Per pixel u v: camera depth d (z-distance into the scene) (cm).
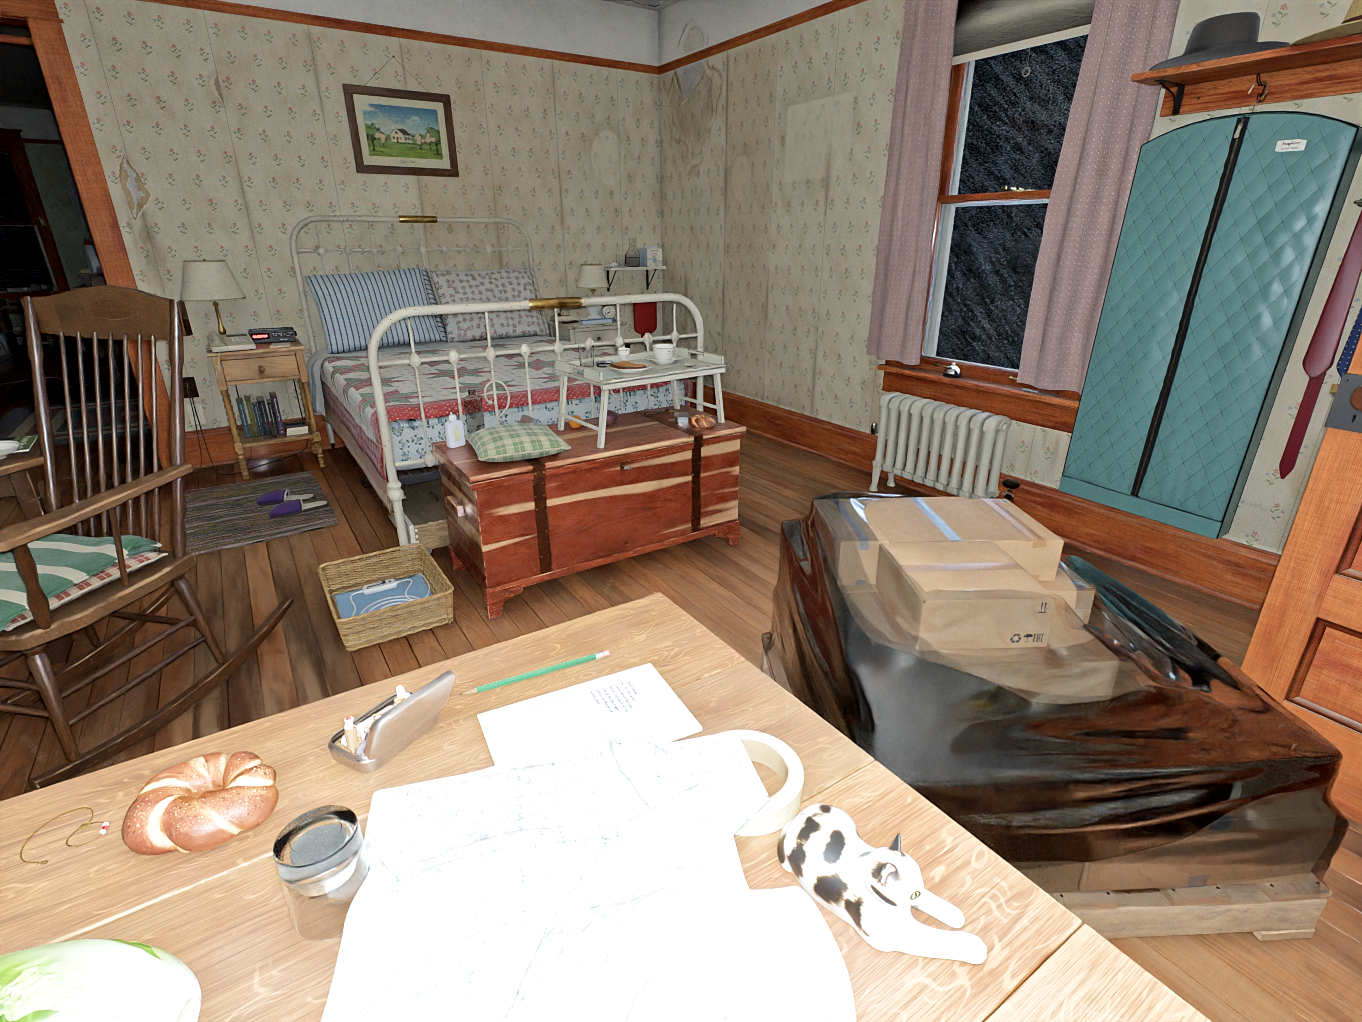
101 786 62.3
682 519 266.5
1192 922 123.0
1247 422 220.1
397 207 402.1
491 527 222.4
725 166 426.7
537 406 280.7
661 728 68.9
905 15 295.6
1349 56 188.4
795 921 40.7
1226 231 214.6
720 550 282.6
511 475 219.8
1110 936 123.4
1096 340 253.6
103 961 39.9
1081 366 266.5
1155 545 260.8
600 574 262.6
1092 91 243.9
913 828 57.7
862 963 47.0
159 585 175.5
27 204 813.1
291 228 376.8
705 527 274.5
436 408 260.0
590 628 87.3
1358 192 197.3
